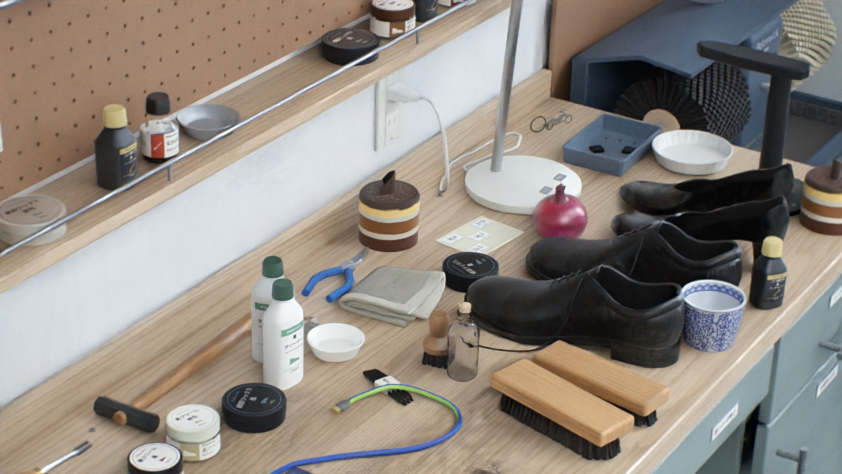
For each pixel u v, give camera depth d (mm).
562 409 2272
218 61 2406
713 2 3368
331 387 2390
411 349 2478
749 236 2657
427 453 2266
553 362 2376
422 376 2420
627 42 3243
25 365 2280
